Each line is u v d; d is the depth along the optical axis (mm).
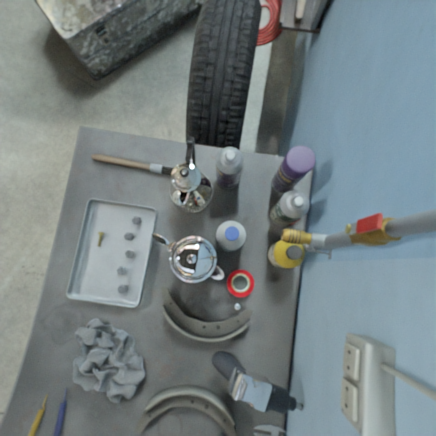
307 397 740
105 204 934
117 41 1744
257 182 945
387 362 427
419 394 382
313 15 1238
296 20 1231
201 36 1180
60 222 931
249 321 846
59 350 887
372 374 426
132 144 961
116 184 946
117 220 928
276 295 903
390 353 429
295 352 881
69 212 935
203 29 1187
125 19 1674
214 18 1208
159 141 962
